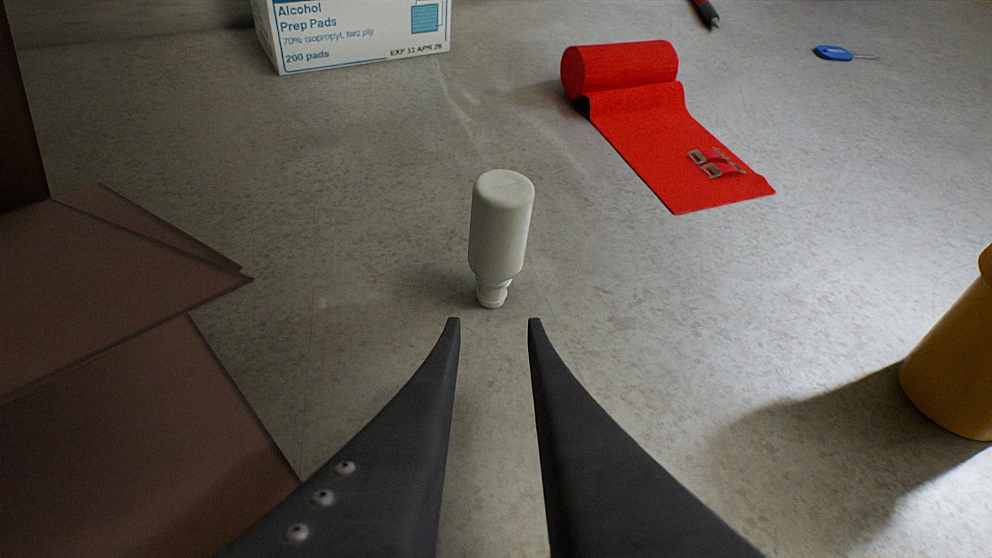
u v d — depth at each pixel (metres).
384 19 0.373
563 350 0.222
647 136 0.346
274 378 0.202
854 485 0.191
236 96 0.341
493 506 0.176
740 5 0.541
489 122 0.344
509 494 0.179
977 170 0.352
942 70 0.466
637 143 0.339
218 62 0.370
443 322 0.228
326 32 0.360
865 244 0.288
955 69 0.470
